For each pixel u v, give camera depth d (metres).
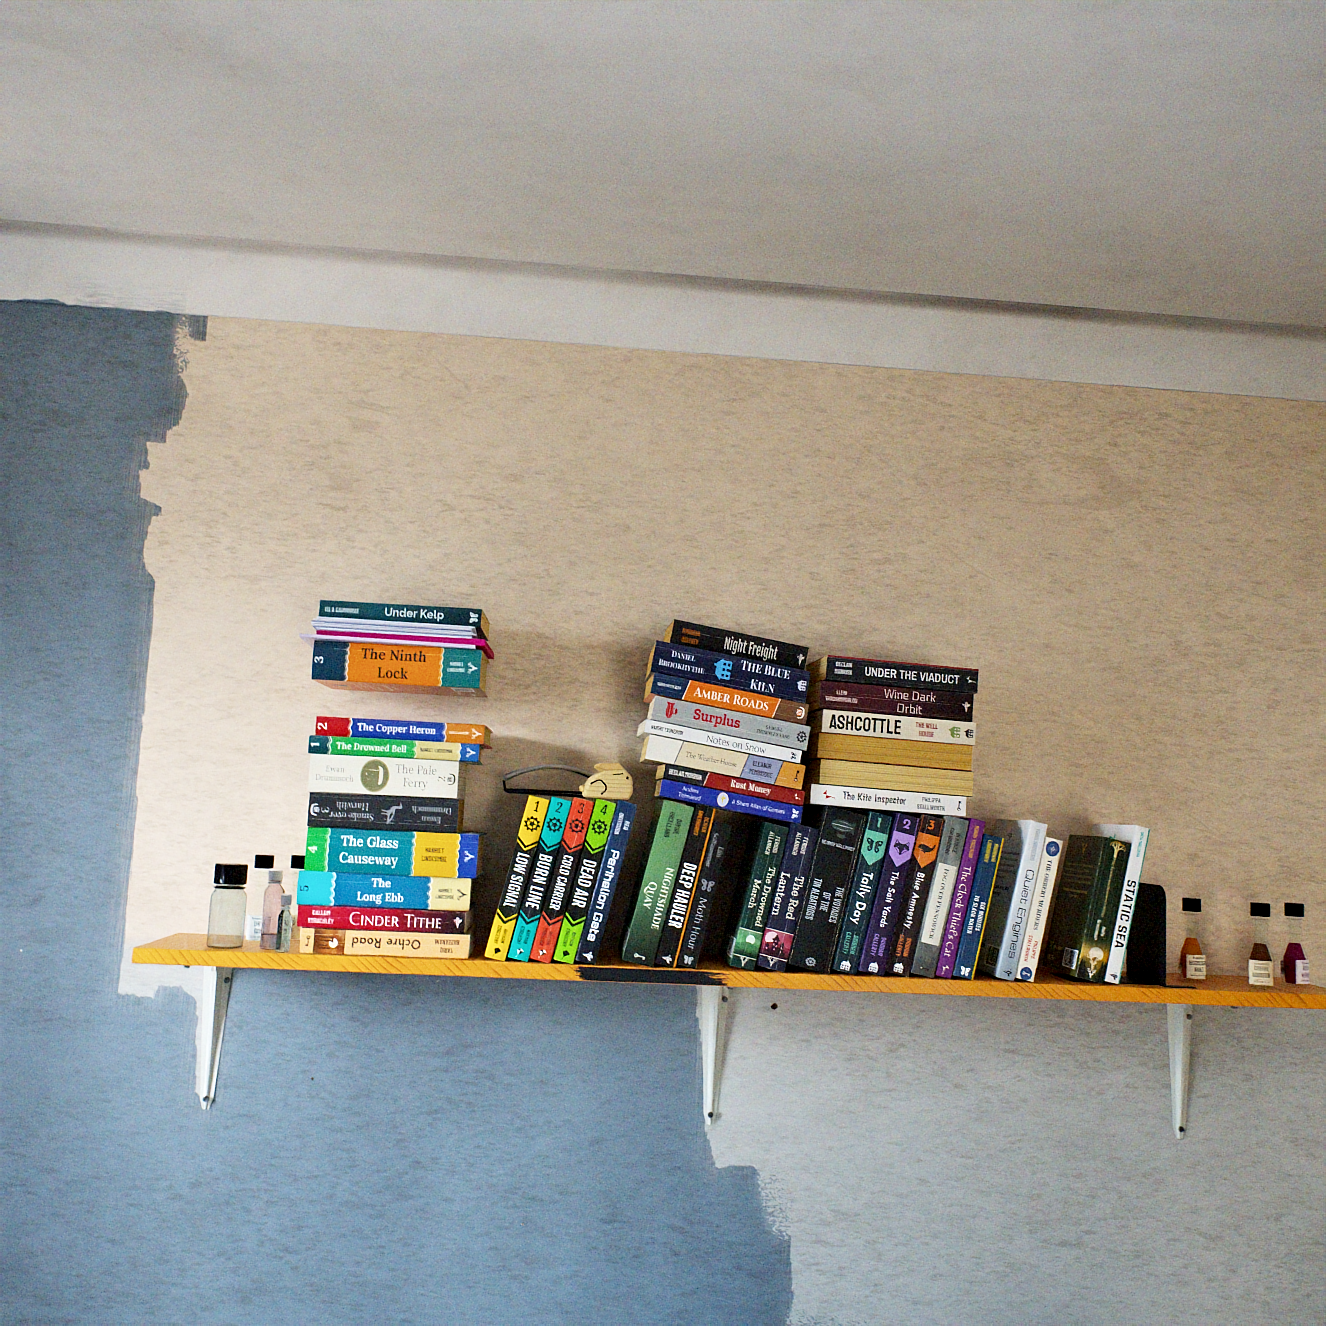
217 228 1.641
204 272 1.714
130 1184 1.599
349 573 1.709
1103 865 1.582
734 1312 1.642
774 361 1.791
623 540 1.745
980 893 1.560
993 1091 1.702
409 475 1.730
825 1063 1.688
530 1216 1.635
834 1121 1.680
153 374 1.717
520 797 1.694
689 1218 1.651
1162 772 1.771
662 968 1.514
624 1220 1.644
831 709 1.601
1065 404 1.820
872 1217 1.670
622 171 1.442
